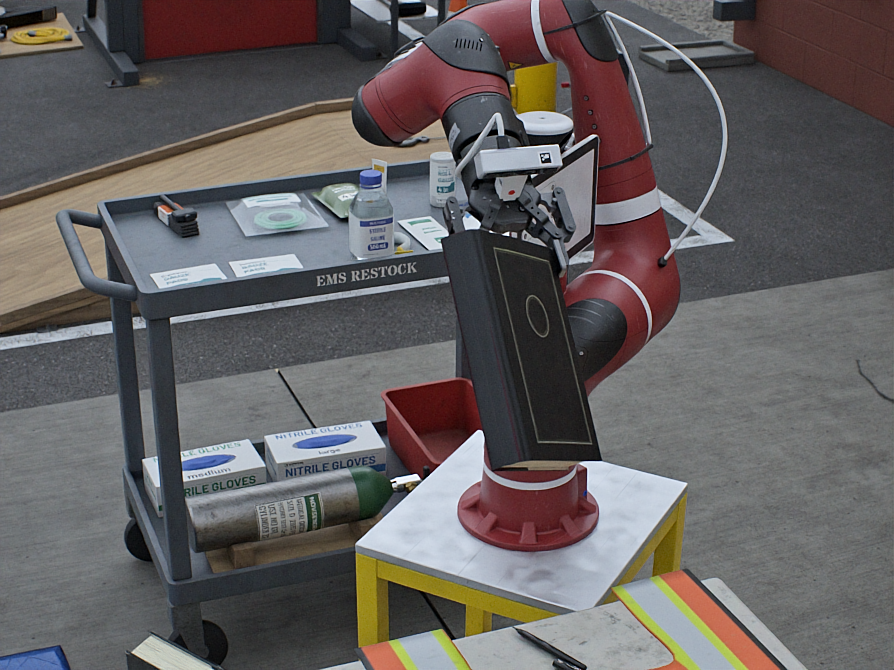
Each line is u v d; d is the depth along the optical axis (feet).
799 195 18.331
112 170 17.513
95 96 21.930
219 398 13.333
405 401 11.187
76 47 24.470
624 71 17.560
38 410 13.062
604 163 6.990
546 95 19.535
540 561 6.987
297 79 22.707
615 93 6.922
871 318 15.050
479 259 4.986
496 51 5.743
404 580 7.055
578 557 7.020
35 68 23.431
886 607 10.508
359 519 9.945
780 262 16.357
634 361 14.105
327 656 9.992
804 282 15.864
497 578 6.858
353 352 14.210
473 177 5.484
